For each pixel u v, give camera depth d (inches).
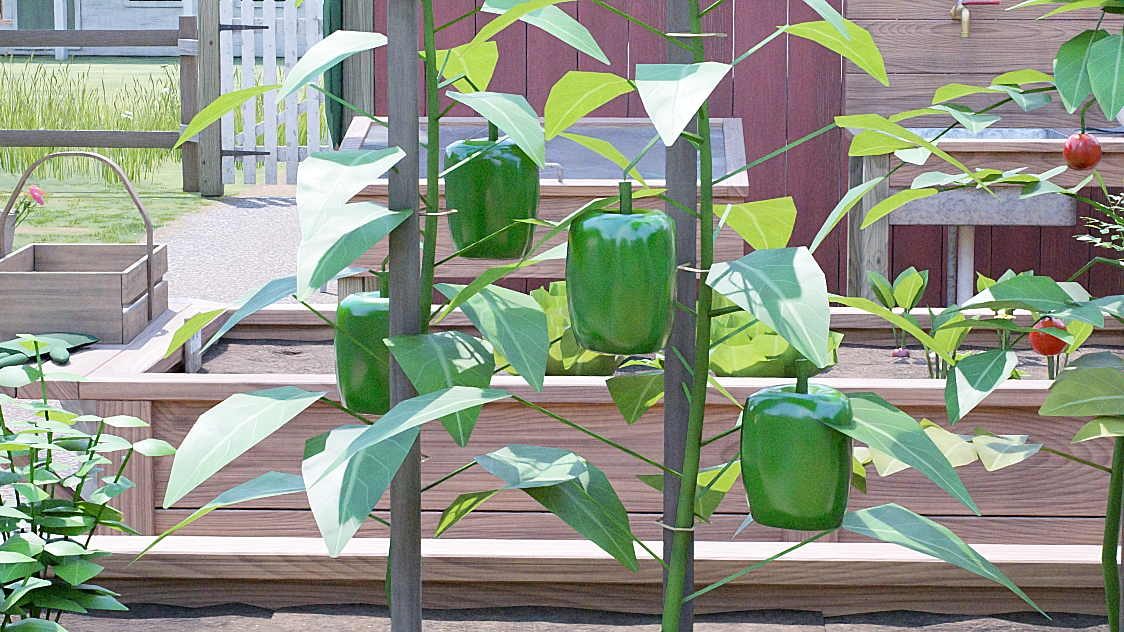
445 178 82.39
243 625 88.29
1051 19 284.81
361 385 82.56
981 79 266.32
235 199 583.31
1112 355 75.87
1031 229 287.80
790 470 67.21
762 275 66.98
